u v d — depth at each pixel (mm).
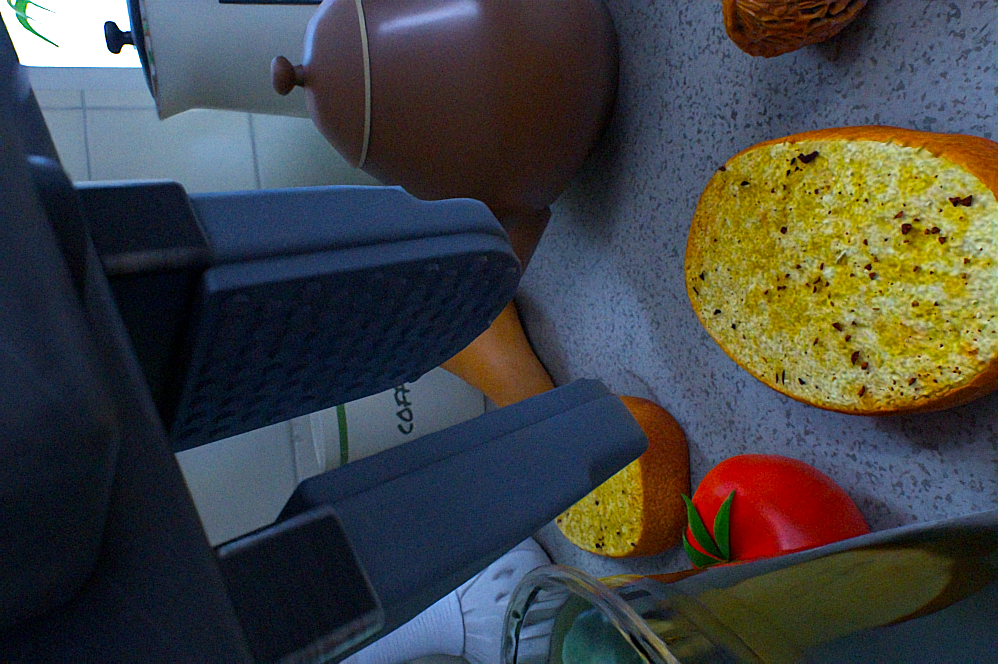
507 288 105
